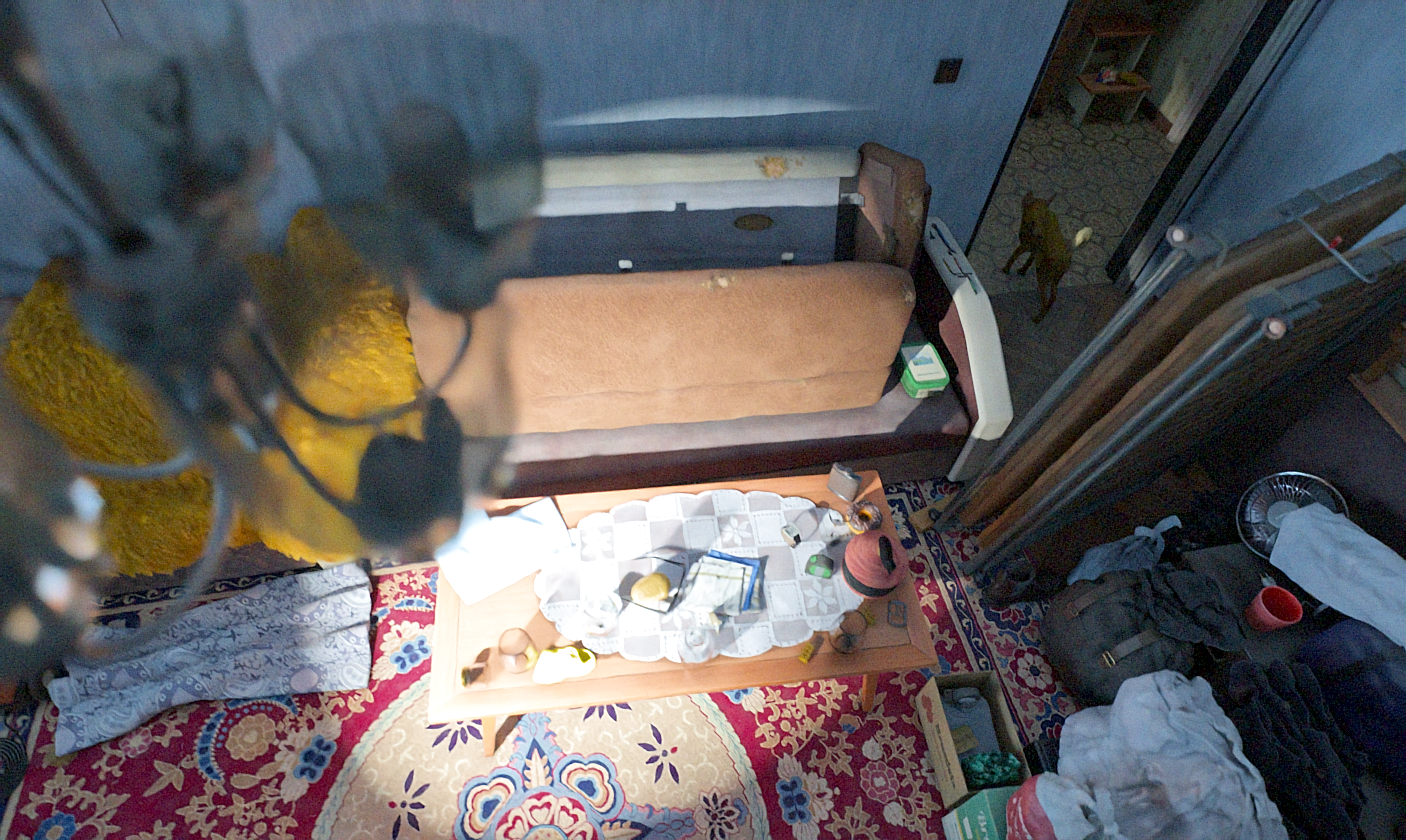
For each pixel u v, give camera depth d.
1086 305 3.562
